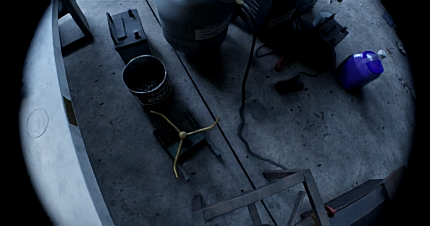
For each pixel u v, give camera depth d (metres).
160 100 0.684
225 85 0.826
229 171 0.697
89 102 0.729
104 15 0.900
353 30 1.080
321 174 0.730
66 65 0.776
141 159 0.677
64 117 0.266
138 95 0.606
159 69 0.712
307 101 0.845
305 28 1.019
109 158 0.664
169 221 0.614
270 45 0.938
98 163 0.652
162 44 0.868
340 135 0.802
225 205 0.385
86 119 0.703
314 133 0.791
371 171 0.757
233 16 0.886
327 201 0.693
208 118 0.763
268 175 0.651
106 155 0.666
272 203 0.672
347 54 0.991
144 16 0.920
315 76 0.902
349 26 1.089
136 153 0.683
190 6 0.567
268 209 0.663
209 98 0.795
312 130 0.795
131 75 0.670
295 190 0.697
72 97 0.728
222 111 0.780
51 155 0.244
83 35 0.810
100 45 0.832
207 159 0.704
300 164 0.736
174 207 0.632
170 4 0.578
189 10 0.575
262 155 0.733
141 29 0.699
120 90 0.763
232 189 0.676
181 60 0.849
